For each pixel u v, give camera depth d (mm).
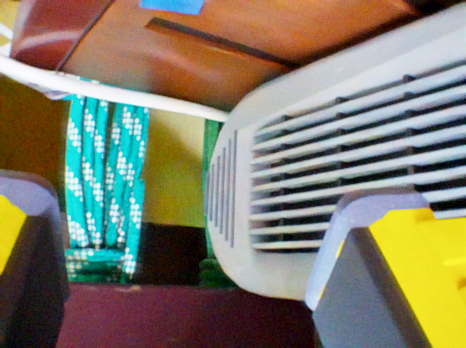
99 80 276
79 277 302
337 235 62
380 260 55
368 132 188
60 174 1021
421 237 57
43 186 54
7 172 54
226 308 330
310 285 70
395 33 183
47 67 254
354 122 195
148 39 225
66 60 250
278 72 259
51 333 56
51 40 222
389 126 180
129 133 344
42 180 55
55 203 55
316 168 228
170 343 303
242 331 335
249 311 340
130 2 191
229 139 260
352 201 60
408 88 175
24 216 52
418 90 176
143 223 431
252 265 231
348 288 59
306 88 219
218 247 256
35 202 52
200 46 231
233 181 252
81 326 272
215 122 387
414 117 177
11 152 958
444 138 163
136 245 317
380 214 59
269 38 221
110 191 338
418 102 171
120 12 199
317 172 228
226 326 328
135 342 290
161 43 229
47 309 54
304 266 204
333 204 217
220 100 305
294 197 217
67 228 391
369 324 54
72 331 269
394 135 195
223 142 266
